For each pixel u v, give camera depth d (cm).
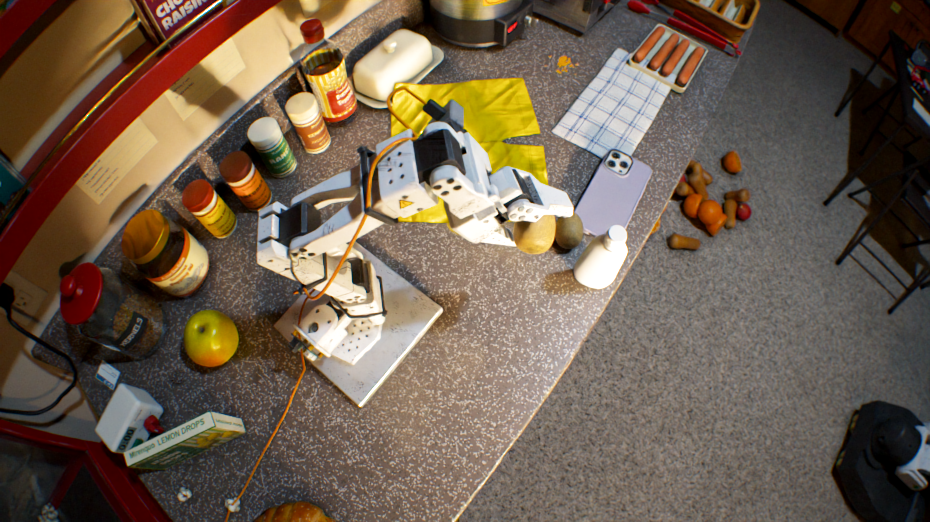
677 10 86.8
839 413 132.4
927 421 124.2
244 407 53.8
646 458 131.8
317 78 62.3
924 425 114.3
